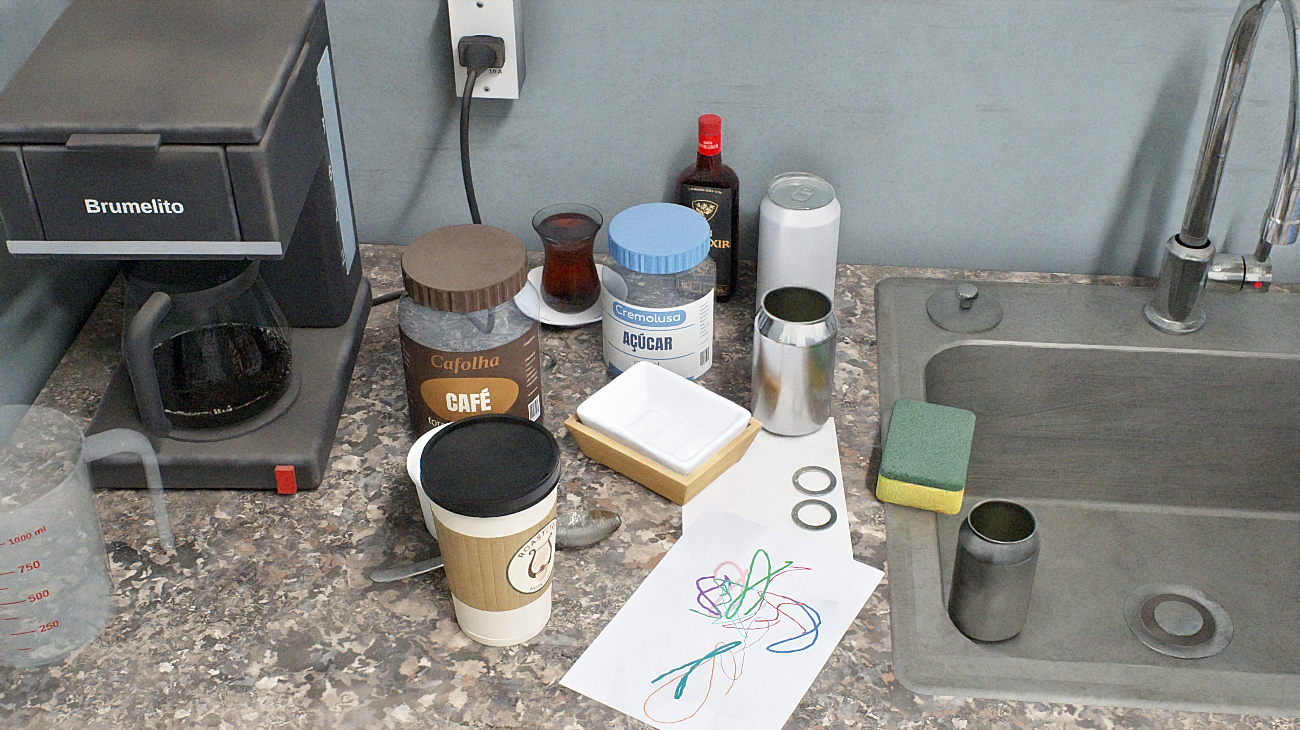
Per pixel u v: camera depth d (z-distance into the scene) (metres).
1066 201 1.414
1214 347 1.356
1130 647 1.308
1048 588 1.364
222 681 1.059
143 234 1.071
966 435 1.213
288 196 1.094
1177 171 1.386
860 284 1.443
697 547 1.160
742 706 1.038
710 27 1.342
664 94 1.384
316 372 1.272
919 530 1.172
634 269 1.246
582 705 1.040
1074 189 1.405
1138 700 1.036
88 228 1.068
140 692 1.052
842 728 1.023
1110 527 1.426
